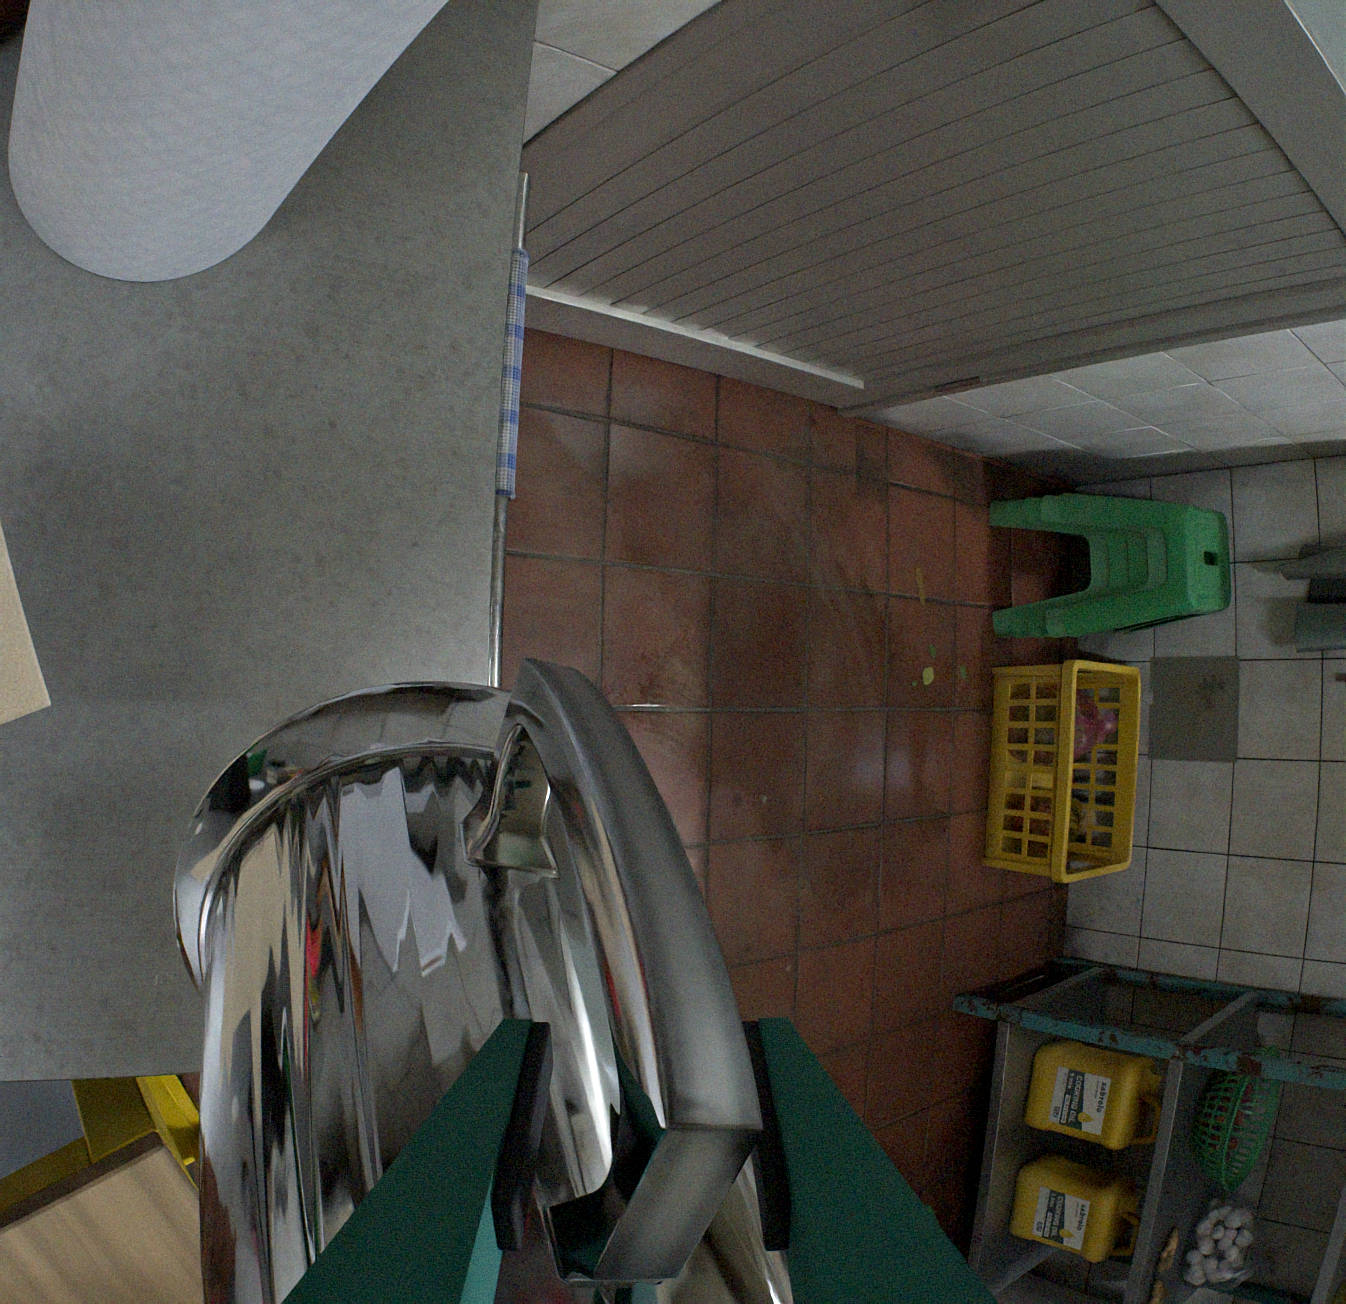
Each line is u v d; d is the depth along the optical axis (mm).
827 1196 71
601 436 1422
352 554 384
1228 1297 1675
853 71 721
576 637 1388
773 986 1601
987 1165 1788
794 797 1637
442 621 408
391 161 393
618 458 1439
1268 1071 1366
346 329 382
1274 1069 1358
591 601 1405
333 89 232
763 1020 104
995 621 1991
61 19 188
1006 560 2035
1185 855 1953
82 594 316
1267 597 1842
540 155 842
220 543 350
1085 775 2170
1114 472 2059
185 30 182
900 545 1819
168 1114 869
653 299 1259
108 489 322
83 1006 306
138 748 328
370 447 389
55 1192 278
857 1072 1728
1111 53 646
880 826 1767
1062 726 1830
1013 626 1961
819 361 1490
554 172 890
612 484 1432
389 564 394
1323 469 1743
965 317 1265
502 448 526
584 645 1396
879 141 834
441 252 409
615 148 844
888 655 1790
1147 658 2064
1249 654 1870
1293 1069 1330
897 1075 1800
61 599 311
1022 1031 1826
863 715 1744
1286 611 1807
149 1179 297
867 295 1214
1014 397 1569
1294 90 620
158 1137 309
